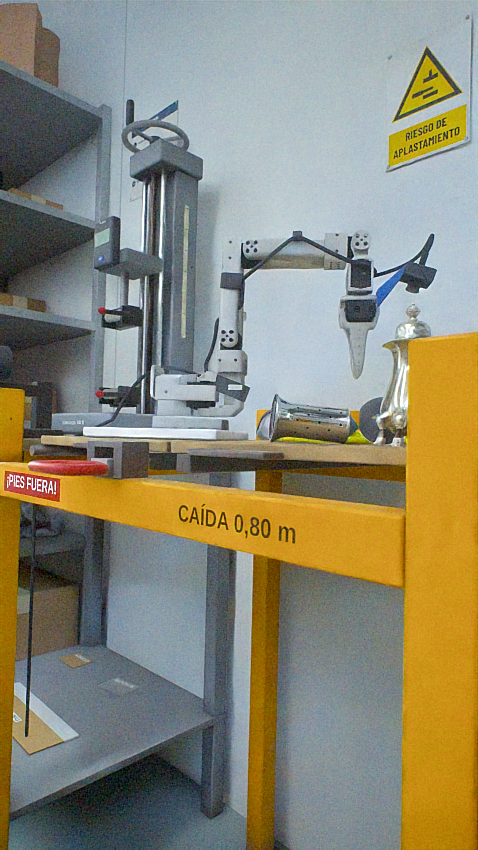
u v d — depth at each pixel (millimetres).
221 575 1180
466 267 878
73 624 1618
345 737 1002
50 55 1797
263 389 1179
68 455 750
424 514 284
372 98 1015
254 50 1240
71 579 1728
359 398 1009
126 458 489
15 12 1696
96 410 1621
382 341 980
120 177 1618
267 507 361
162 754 1373
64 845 1076
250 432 1202
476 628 264
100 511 506
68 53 1884
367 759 968
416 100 946
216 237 1306
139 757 1026
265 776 1050
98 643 1546
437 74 921
